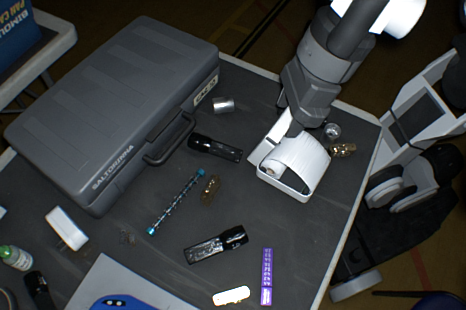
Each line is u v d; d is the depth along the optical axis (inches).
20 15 28.24
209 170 24.87
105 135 20.92
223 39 77.48
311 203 23.88
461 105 27.66
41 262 19.57
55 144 20.17
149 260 20.60
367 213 47.47
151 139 22.41
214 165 25.15
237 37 78.23
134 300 18.12
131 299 18.11
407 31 14.60
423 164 44.89
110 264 19.73
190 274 20.33
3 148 56.00
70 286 18.96
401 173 32.31
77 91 22.95
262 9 85.59
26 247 20.00
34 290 17.25
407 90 29.80
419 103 30.46
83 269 19.72
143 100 22.81
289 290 20.18
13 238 20.21
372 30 15.15
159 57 25.47
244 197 23.81
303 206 23.71
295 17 84.62
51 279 19.02
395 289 47.13
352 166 25.94
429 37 85.10
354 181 25.15
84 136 20.78
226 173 24.83
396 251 44.23
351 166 25.93
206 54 25.99
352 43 14.49
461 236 52.64
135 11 82.18
